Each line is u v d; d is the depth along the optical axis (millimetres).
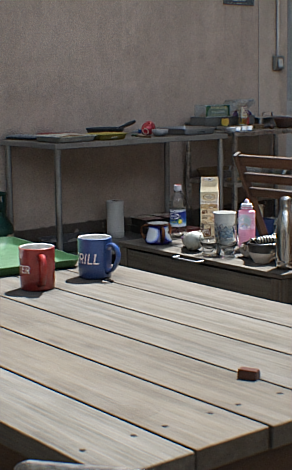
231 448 1251
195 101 6837
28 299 2056
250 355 1621
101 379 1502
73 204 6286
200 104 6869
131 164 6544
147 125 6074
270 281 3452
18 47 5912
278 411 1347
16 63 5915
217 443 1235
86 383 1483
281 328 1792
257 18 7126
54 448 1222
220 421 1311
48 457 1233
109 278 2262
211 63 6893
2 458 1440
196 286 2164
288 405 1371
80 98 6233
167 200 6667
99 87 6316
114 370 1548
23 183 6036
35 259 2113
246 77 7118
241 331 1776
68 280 2245
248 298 2040
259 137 7260
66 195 6245
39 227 6143
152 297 2061
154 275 2290
